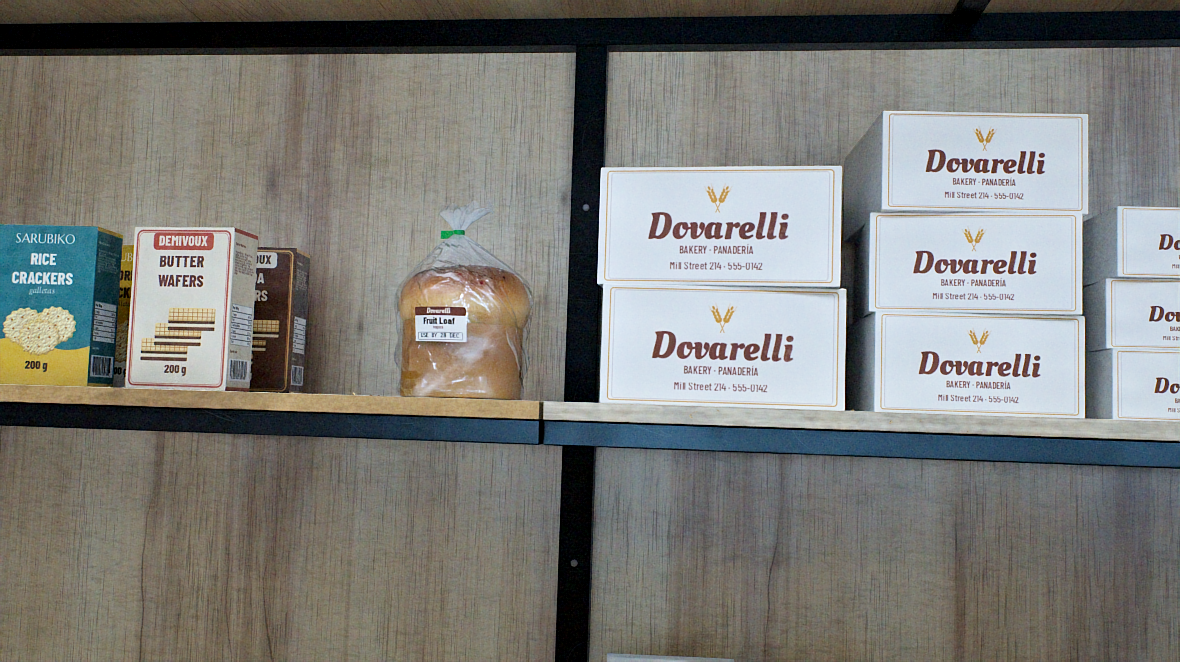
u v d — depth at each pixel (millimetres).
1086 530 1274
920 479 1301
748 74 1365
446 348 1091
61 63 1478
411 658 1356
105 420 1097
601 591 1335
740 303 1053
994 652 1275
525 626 1342
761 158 1354
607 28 1360
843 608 1299
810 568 1308
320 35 1405
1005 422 987
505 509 1357
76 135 1467
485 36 1378
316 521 1385
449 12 1361
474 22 1382
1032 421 985
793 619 1305
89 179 1459
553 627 1338
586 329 1337
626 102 1380
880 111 1341
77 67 1475
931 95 1336
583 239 1346
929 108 1335
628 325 1060
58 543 1423
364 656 1363
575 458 1326
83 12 1406
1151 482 1270
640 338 1058
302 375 1305
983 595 1282
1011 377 1037
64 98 1473
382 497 1377
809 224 1044
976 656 1277
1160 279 1046
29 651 1416
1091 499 1276
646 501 1337
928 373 1044
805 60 1358
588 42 1362
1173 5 1266
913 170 1054
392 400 1057
